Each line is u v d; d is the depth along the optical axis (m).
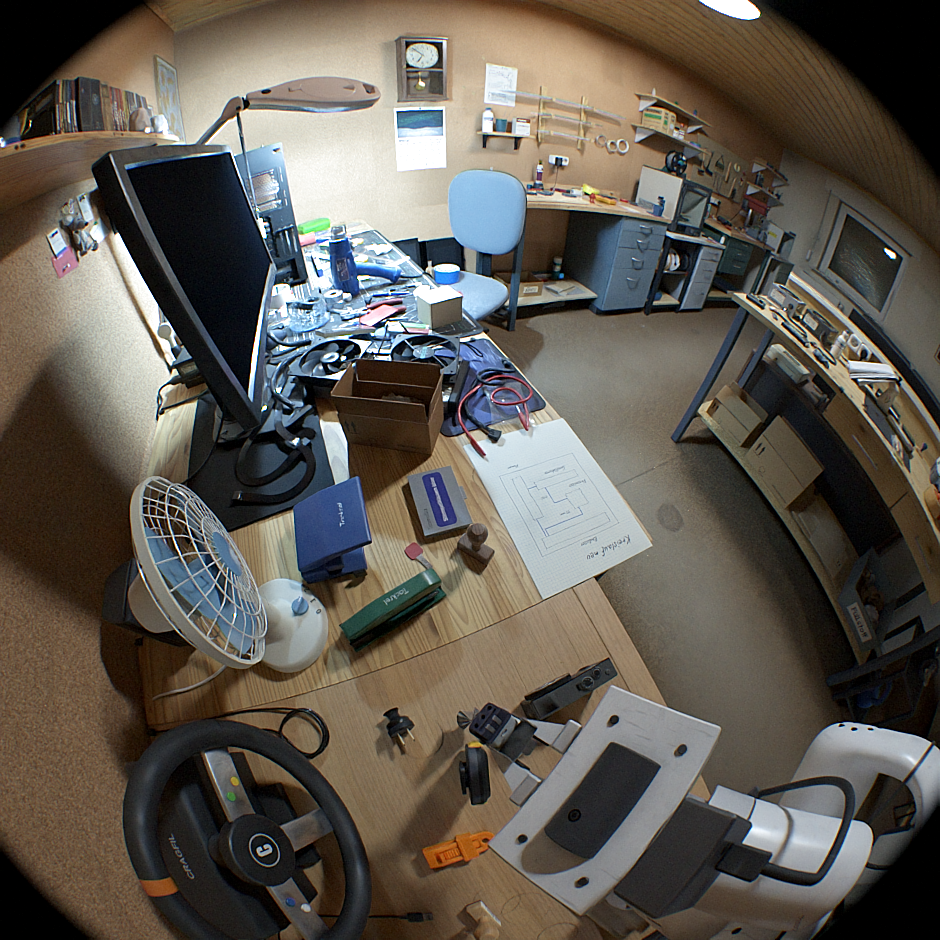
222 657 0.218
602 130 1.496
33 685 0.157
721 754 0.807
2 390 0.190
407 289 0.975
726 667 0.999
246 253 0.501
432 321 0.829
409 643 0.441
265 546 0.517
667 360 2.062
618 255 1.898
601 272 2.094
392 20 0.625
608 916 0.186
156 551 0.210
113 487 0.481
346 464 0.607
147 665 0.386
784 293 0.914
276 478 0.584
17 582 0.192
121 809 0.177
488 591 0.481
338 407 0.558
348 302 0.956
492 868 0.263
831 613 1.031
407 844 0.285
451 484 0.565
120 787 0.204
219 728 0.233
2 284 0.137
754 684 0.937
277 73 0.730
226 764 0.224
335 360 0.690
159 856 0.084
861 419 0.617
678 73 0.954
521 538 0.525
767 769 0.711
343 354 0.704
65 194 0.212
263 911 0.133
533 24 0.727
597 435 1.647
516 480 0.585
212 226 0.343
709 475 1.514
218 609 0.240
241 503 0.555
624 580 1.235
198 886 0.122
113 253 0.478
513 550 0.516
